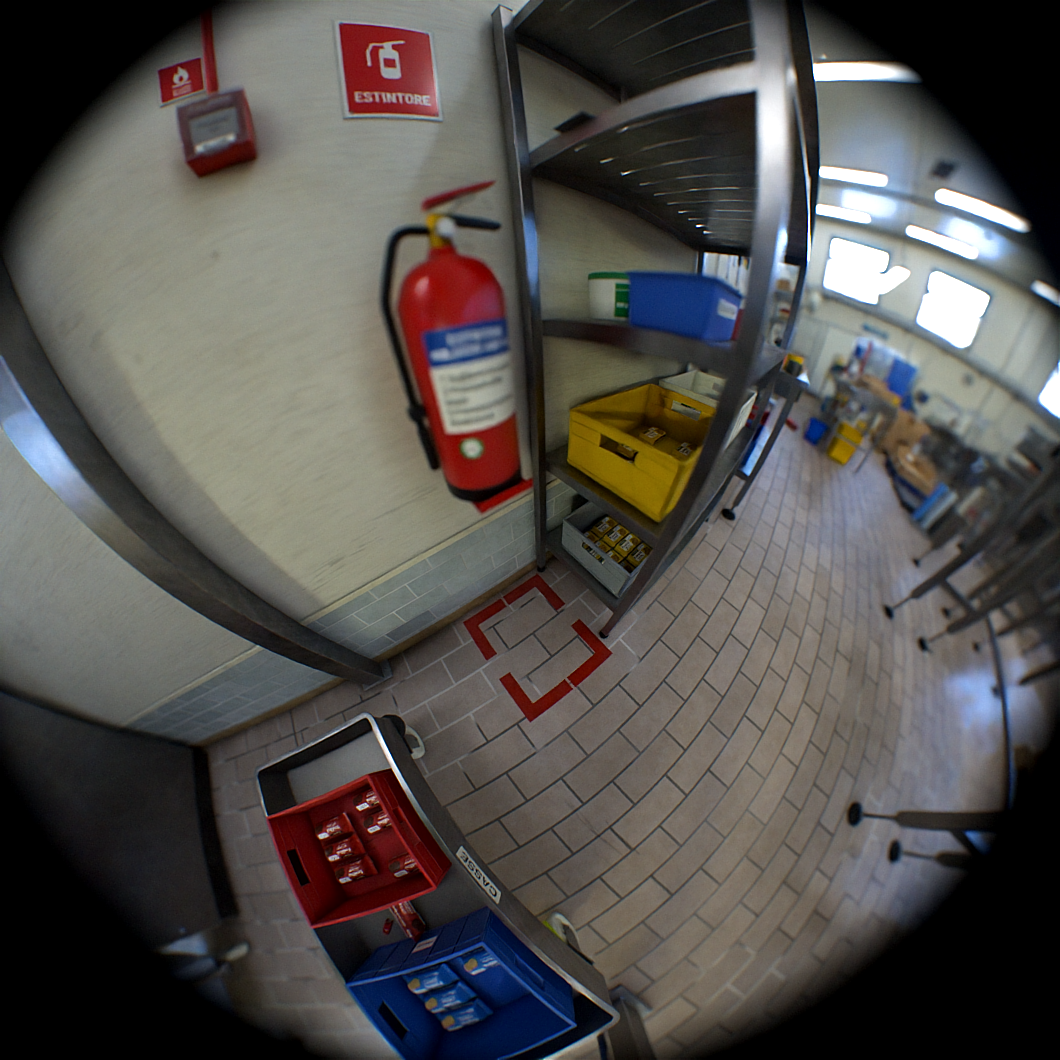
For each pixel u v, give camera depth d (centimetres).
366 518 51.3
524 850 35.1
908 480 92.2
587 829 38.7
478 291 23.4
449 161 18.4
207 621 32.1
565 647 87.5
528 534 94.8
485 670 83.4
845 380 131.7
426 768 56.3
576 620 95.0
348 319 28.7
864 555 77.7
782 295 135.2
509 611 100.9
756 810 26.3
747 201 18.5
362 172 14.3
